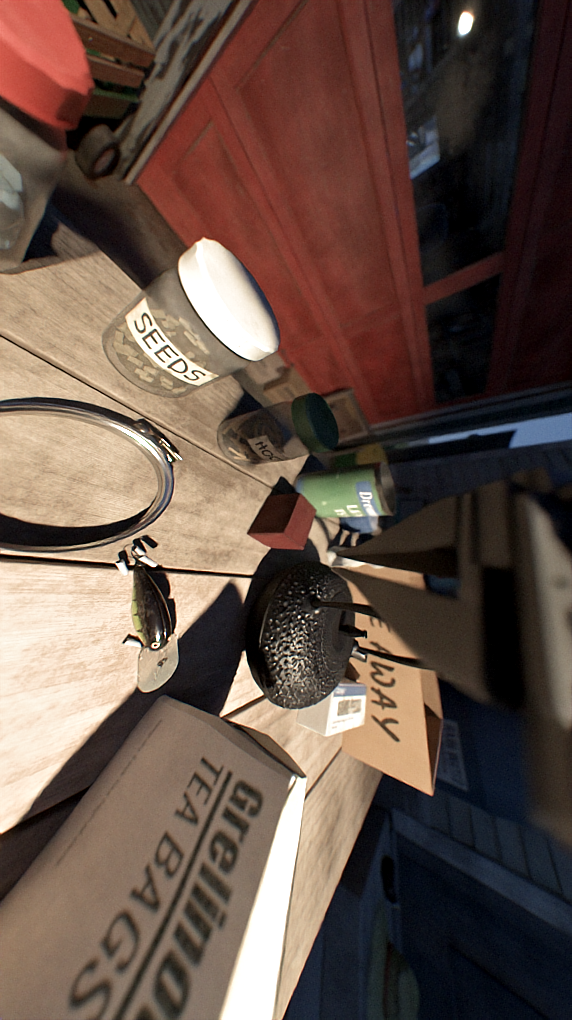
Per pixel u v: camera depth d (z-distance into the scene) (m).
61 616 0.132
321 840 0.282
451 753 1.173
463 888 1.298
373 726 0.354
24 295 0.142
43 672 0.123
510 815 1.047
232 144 1.020
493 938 1.197
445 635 0.052
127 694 0.150
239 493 0.269
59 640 0.129
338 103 0.912
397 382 2.134
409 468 2.911
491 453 2.517
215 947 0.079
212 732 0.133
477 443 2.545
